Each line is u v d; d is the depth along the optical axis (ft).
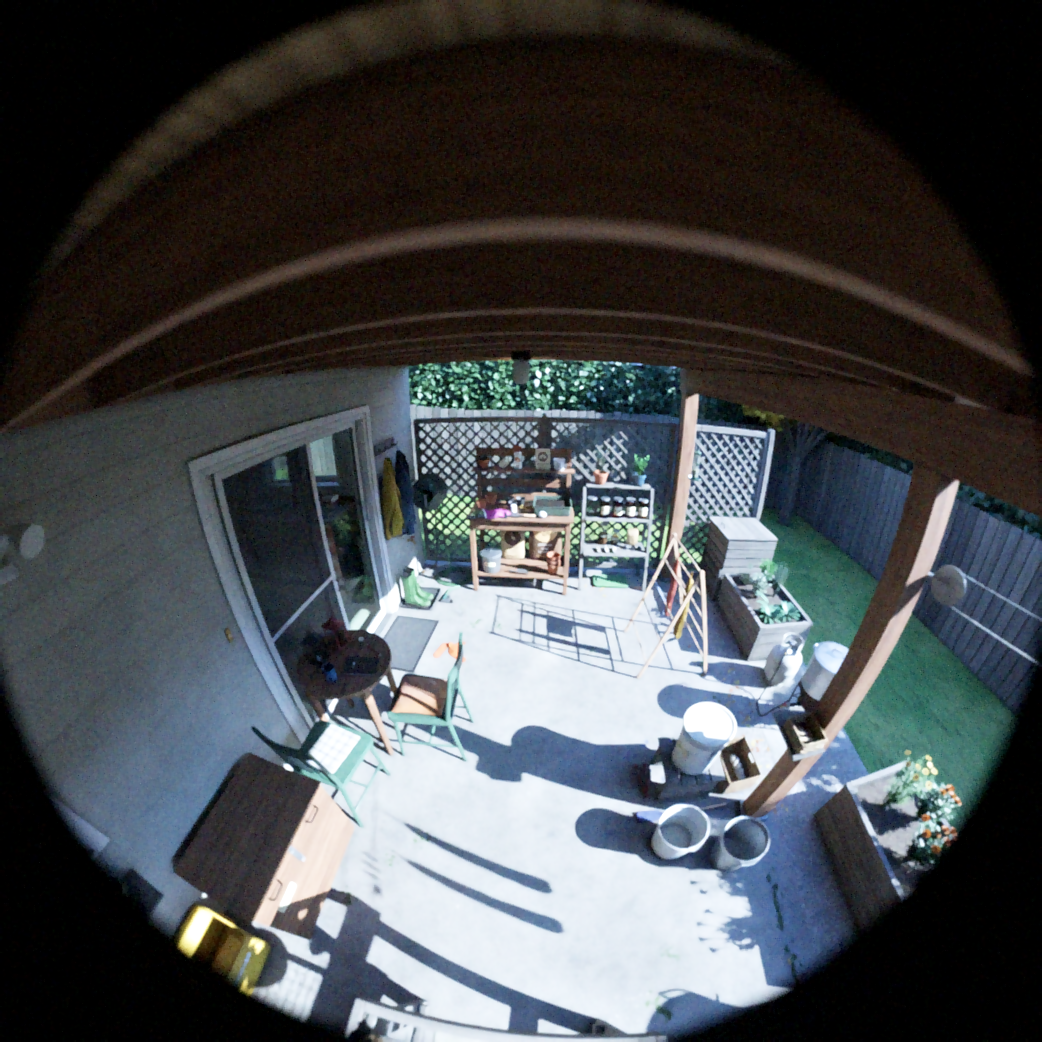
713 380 8.898
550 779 6.691
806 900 3.018
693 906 3.637
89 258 0.654
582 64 0.434
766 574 10.190
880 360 1.601
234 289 0.763
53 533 1.980
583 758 7.155
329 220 0.659
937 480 2.281
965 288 0.446
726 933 2.996
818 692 6.199
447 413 21.418
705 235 0.607
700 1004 2.038
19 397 0.968
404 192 0.627
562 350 6.713
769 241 0.574
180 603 3.985
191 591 4.231
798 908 2.946
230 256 0.694
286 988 2.087
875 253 0.505
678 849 4.245
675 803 5.786
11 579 1.463
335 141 0.558
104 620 2.619
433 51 0.432
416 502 13.435
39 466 1.774
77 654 2.145
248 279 0.726
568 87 0.472
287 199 0.628
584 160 0.564
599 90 0.468
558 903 4.105
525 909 4.021
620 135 0.522
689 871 4.312
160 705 3.277
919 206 0.398
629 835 5.280
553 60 0.435
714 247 0.666
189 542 4.237
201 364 2.142
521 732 7.919
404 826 5.512
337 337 3.257
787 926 2.733
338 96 0.490
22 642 1.497
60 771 1.532
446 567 15.252
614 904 3.976
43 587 1.821
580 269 1.750
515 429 21.385
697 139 0.493
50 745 1.527
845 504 15.272
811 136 0.411
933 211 0.388
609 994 2.461
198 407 4.199
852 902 2.558
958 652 6.853
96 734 2.132
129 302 0.743
